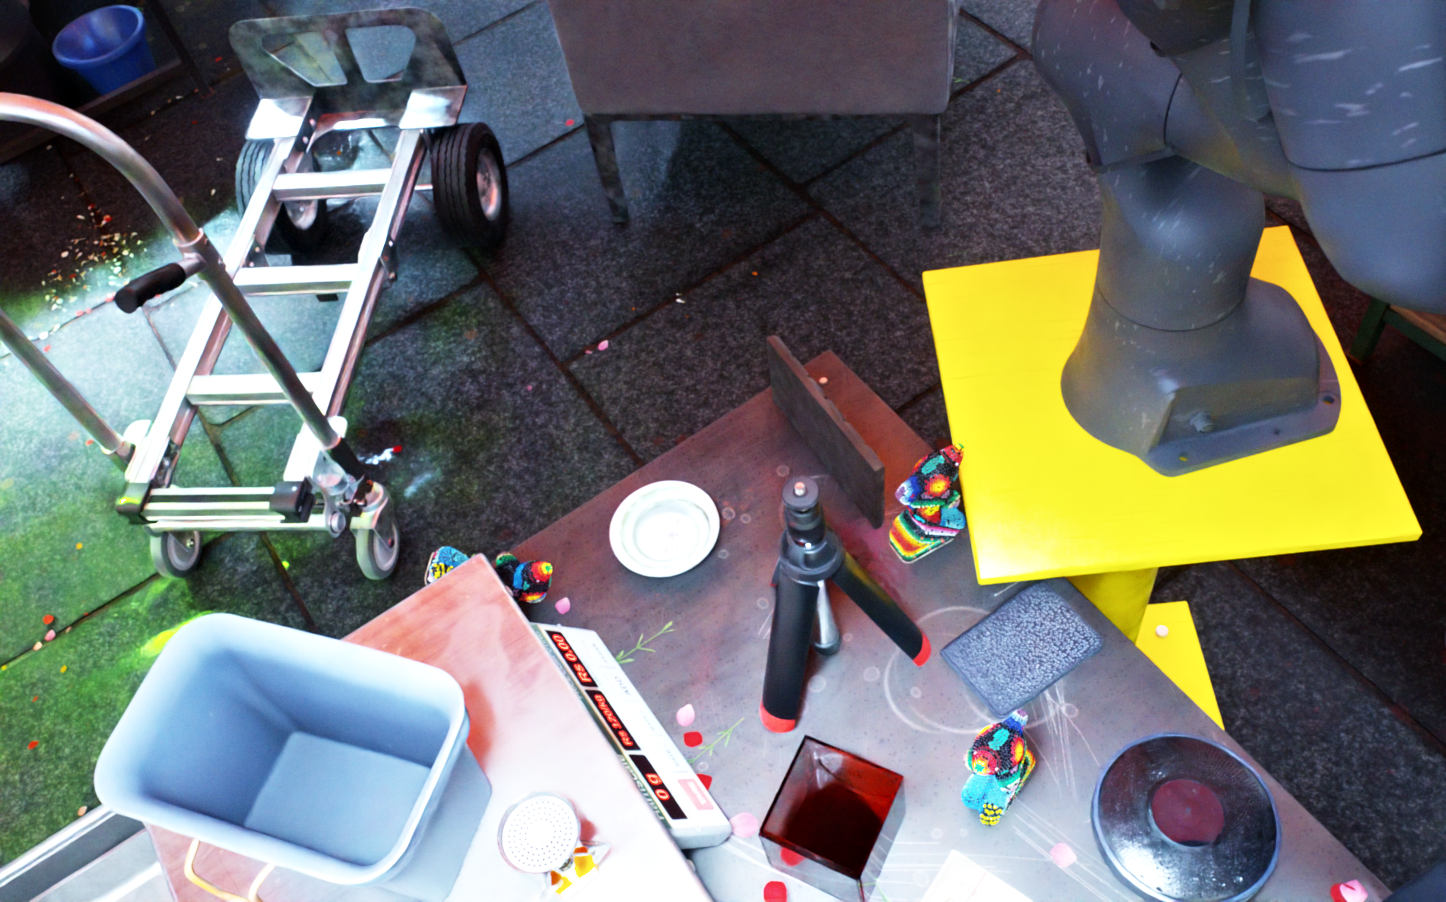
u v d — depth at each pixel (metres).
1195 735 0.883
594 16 2.132
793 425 1.129
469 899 0.794
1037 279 1.145
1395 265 0.443
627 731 0.912
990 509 1.009
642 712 0.948
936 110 2.177
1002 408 1.066
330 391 2.036
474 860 0.809
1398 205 0.426
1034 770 0.914
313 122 2.510
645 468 1.128
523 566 1.024
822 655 0.994
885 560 1.036
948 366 1.101
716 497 1.098
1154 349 0.934
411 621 0.922
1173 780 0.859
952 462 0.958
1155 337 0.923
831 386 1.152
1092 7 0.780
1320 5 0.409
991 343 1.109
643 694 0.997
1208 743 0.877
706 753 0.960
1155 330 0.918
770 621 1.019
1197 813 0.843
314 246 2.643
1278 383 0.968
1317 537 0.952
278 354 1.764
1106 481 1.008
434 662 0.899
